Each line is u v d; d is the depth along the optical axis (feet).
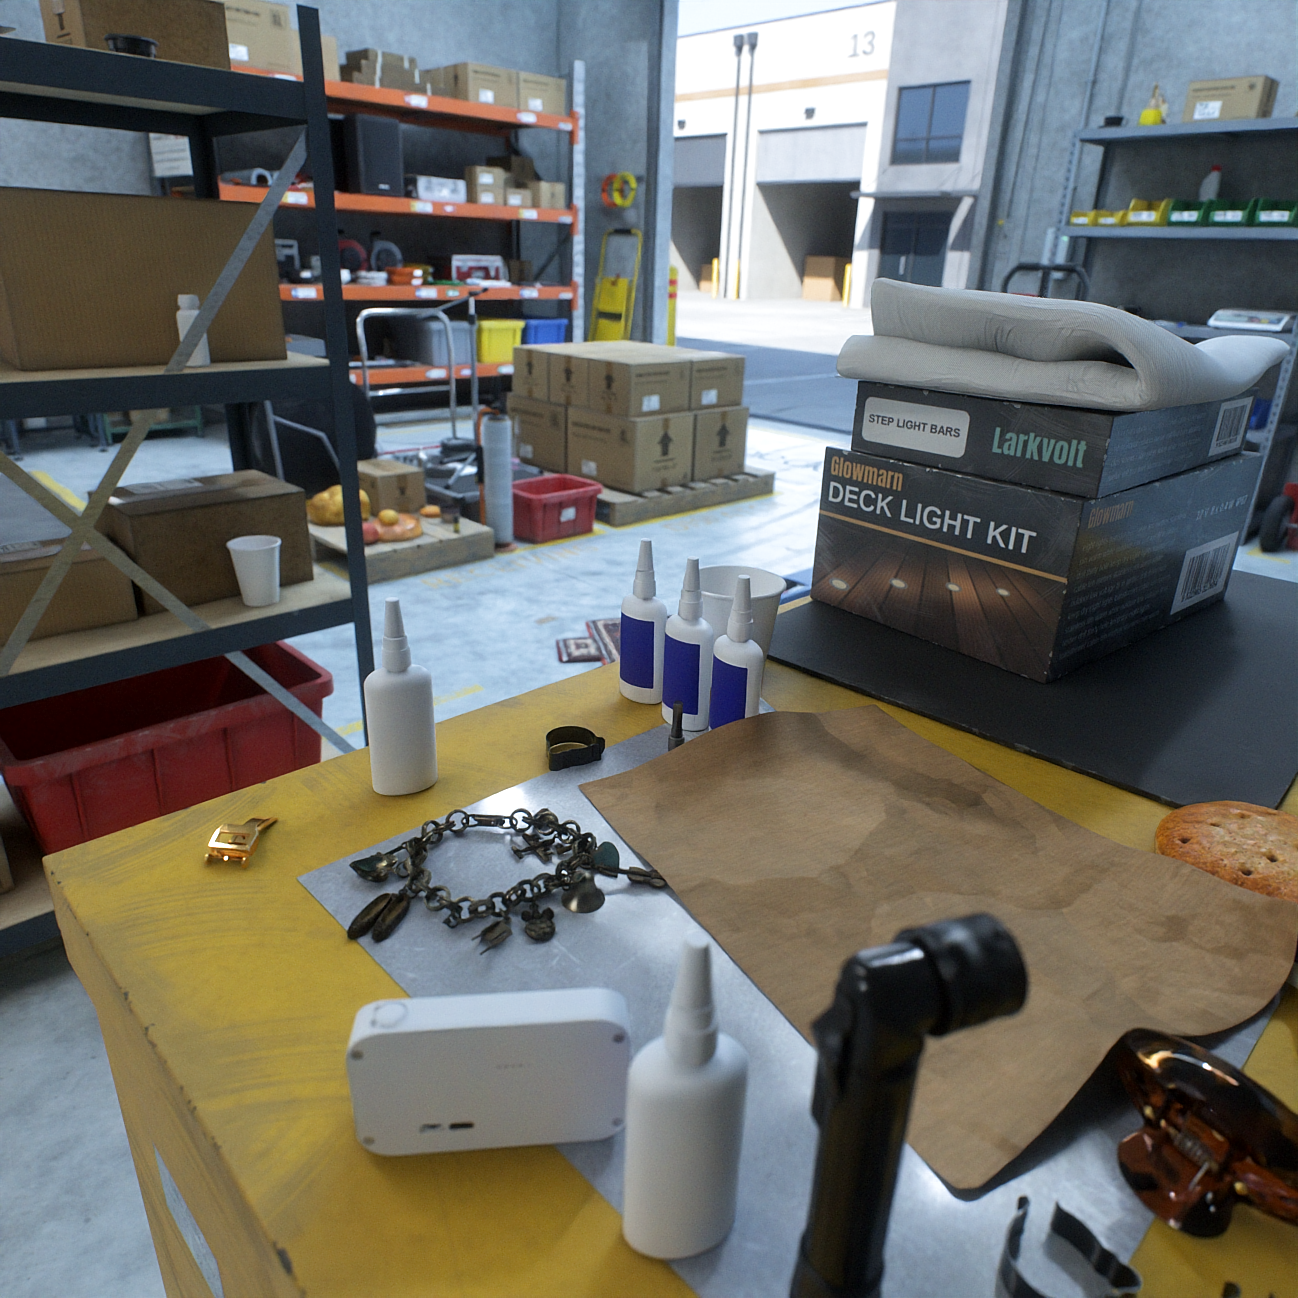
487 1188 1.114
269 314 5.252
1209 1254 1.071
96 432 19.949
